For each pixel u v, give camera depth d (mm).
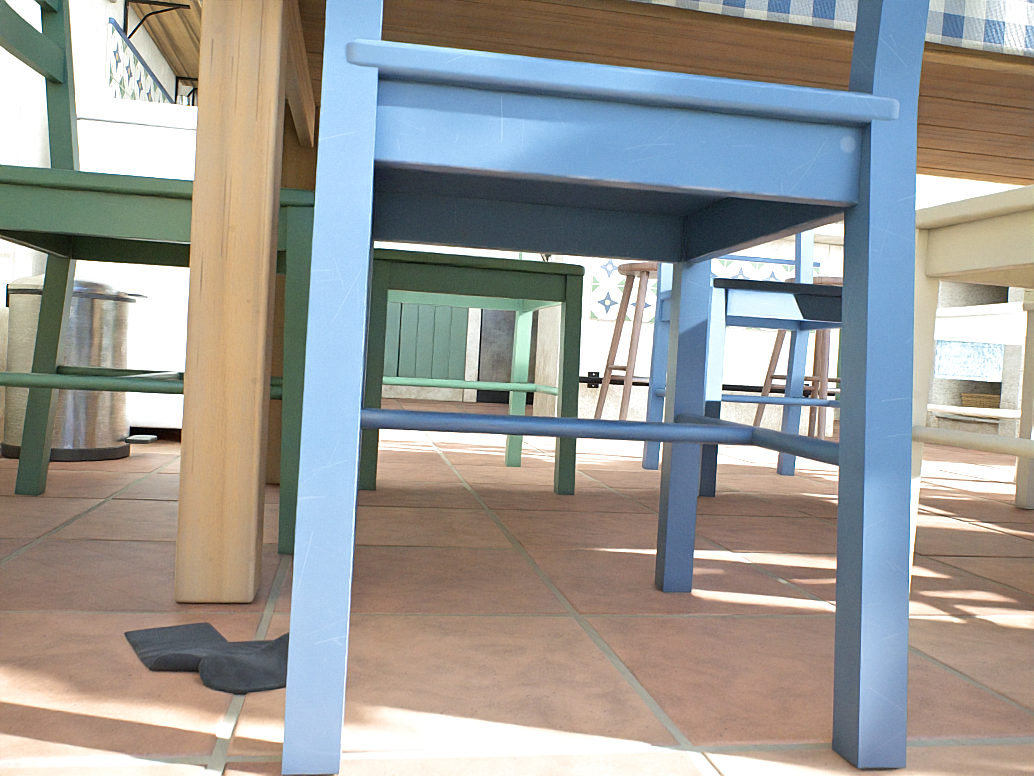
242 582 863
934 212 954
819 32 971
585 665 747
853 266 612
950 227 955
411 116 564
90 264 2140
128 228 1061
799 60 1257
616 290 3743
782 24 963
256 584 890
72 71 1401
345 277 541
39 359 1384
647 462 2243
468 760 557
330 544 531
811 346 3923
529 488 1782
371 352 1637
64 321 1401
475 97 570
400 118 563
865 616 579
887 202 597
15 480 1526
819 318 1846
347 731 588
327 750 524
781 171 601
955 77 1288
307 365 534
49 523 1189
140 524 1217
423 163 567
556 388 1786
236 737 569
